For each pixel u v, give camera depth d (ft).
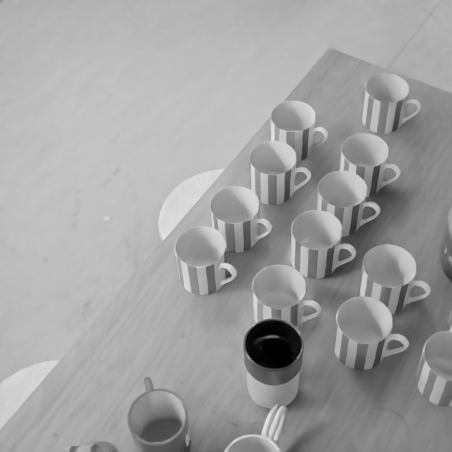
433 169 4.756
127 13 9.878
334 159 4.838
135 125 8.631
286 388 3.670
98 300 7.230
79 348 4.084
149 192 8.020
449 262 4.178
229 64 9.201
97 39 9.581
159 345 4.077
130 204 7.931
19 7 10.042
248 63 9.199
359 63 5.380
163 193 8.005
